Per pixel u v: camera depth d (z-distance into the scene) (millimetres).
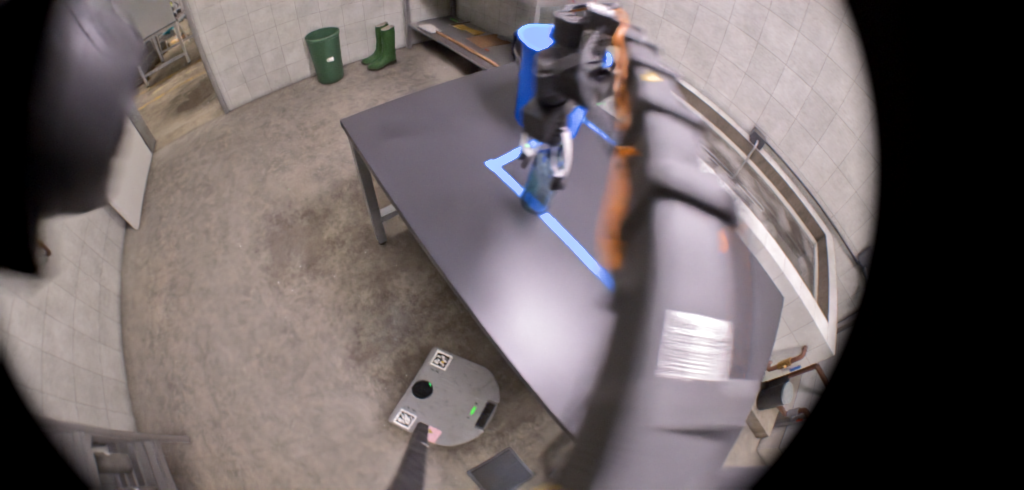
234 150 1922
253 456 636
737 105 870
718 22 791
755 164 791
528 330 459
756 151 771
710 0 772
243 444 667
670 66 1214
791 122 546
